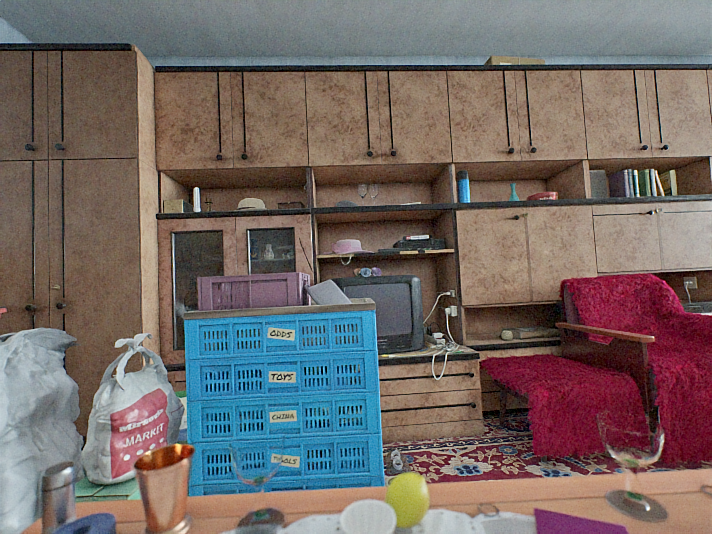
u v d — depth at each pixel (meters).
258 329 1.056
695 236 2.183
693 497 0.508
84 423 1.698
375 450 1.022
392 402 1.795
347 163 2.048
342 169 2.121
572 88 2.177
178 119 1.992
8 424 0.855
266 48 2.404
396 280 1.952
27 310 1.677
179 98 1.999
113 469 0.863
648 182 2.242
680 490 0.525
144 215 1.827
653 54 2.690
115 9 2.014
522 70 2.161
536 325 2.491
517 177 2.481
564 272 2.108
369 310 1.044
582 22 2.309
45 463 0.895
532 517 0.480
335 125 2.056
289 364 1.043
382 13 2.145
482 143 2.115
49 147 1.755
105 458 0.860
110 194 1.764
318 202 2.427
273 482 1.018
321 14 2.129
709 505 0.489
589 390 1.469
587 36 2.448
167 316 1.930
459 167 2.195
